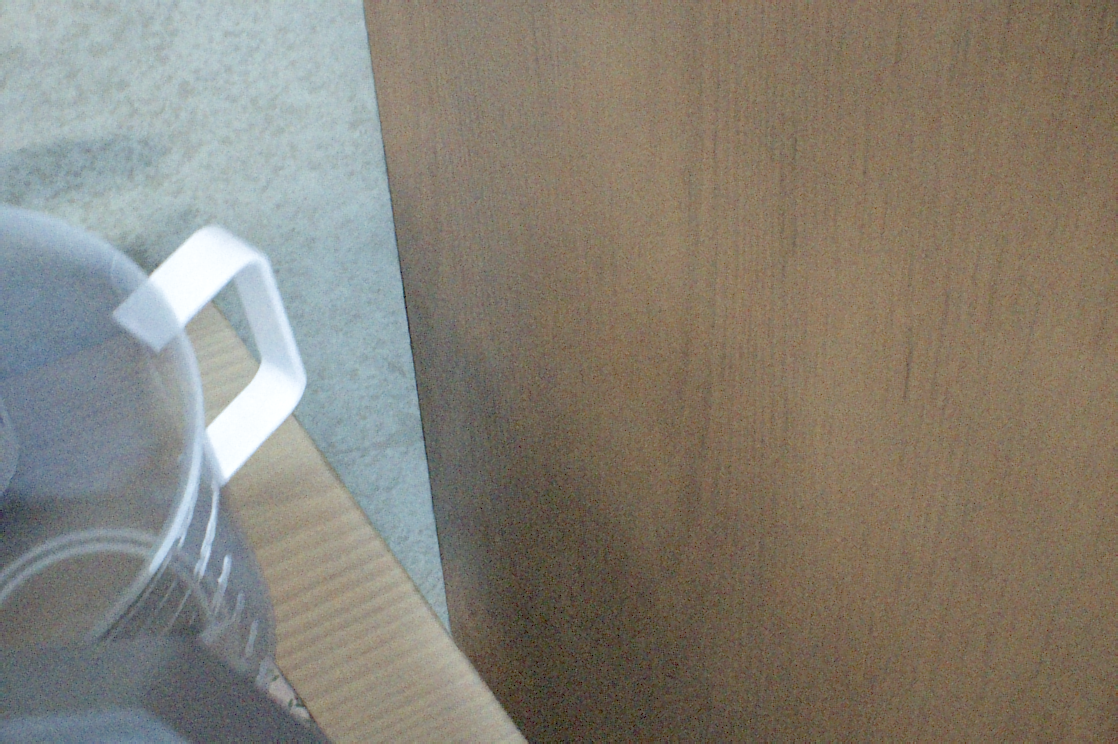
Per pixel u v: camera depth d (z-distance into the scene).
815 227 0.475
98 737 0.150
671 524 0.656
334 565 0.655
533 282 0.682
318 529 0.668
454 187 0.718
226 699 0.166
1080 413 0.404
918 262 0.438
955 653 0.503
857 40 0.422
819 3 0.430
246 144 0.741
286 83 0.733
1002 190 0.396
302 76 0.736
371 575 0.651
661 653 0.724
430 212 0.758
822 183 0.463
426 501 0.956
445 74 0.675
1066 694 0.459
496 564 0.890
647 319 0.600
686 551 0.654
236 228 0.766
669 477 0.639
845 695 0.581
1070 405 0.406
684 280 0.561
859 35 0.421
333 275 0.815
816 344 0.501
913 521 0.493
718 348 0.559
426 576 0.997
